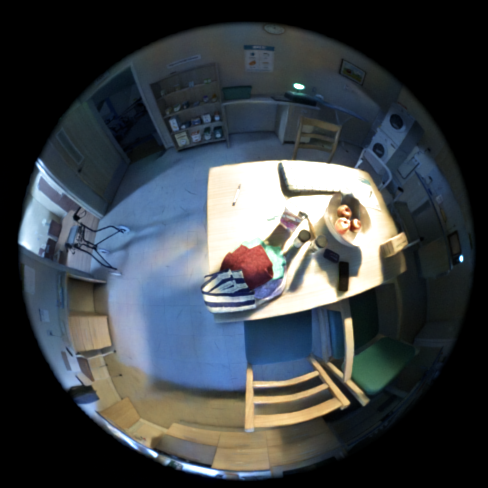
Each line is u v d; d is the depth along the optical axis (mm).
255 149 1827
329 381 398
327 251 552
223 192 665
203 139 1872
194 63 527
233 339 1134
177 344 1108
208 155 1817
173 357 1061
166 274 1317
